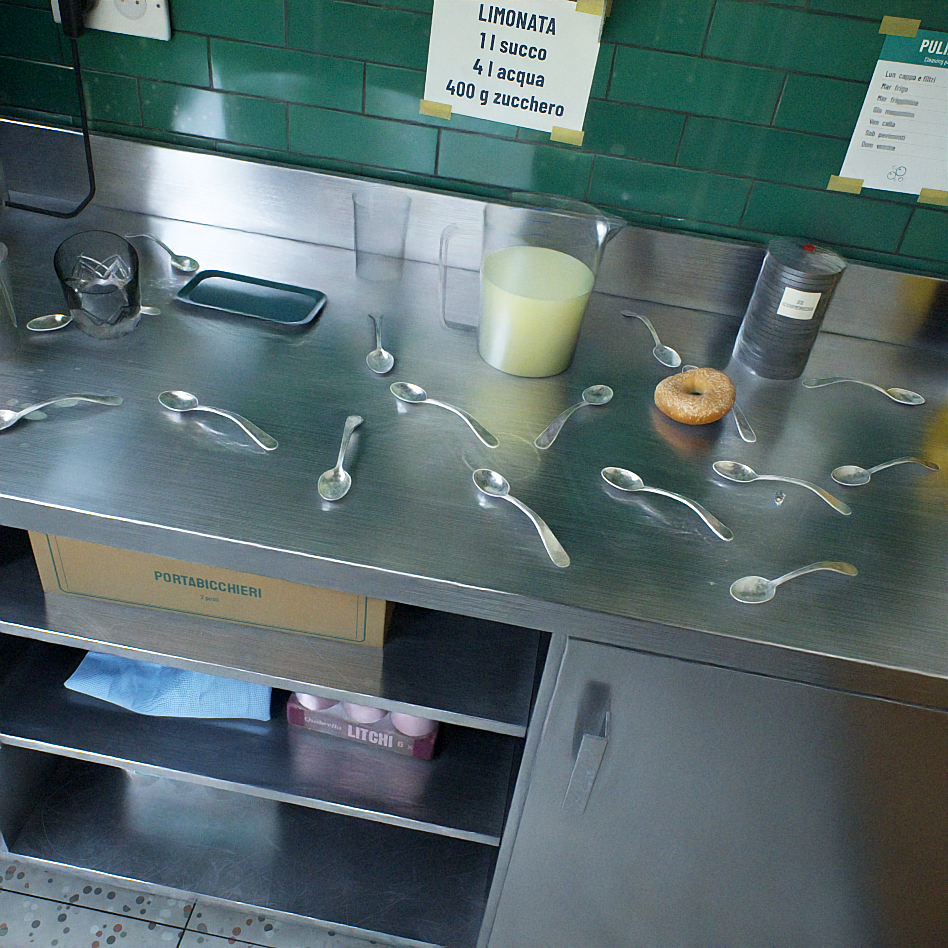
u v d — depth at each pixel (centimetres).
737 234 120.7
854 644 80.8
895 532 93.3
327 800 116.5
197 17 114.7
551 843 105.2
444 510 88.5
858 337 123.8
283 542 82.9
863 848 96.3
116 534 84.4
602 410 104.3
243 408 97.5
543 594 81.5
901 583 87.5
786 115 110.8
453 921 132.8
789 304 106.9
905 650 81.0
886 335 123.0
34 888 145.5
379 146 121.0
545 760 95.7
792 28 105.1
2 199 119.4
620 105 113.2
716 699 85.7
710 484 96.1
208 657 103.2
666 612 81.4
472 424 97.5
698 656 82.2
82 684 123.6
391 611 108.9
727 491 95.5
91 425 92.7
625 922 113.4
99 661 127.7
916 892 99.7
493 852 130.0
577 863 106.9
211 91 120.2
